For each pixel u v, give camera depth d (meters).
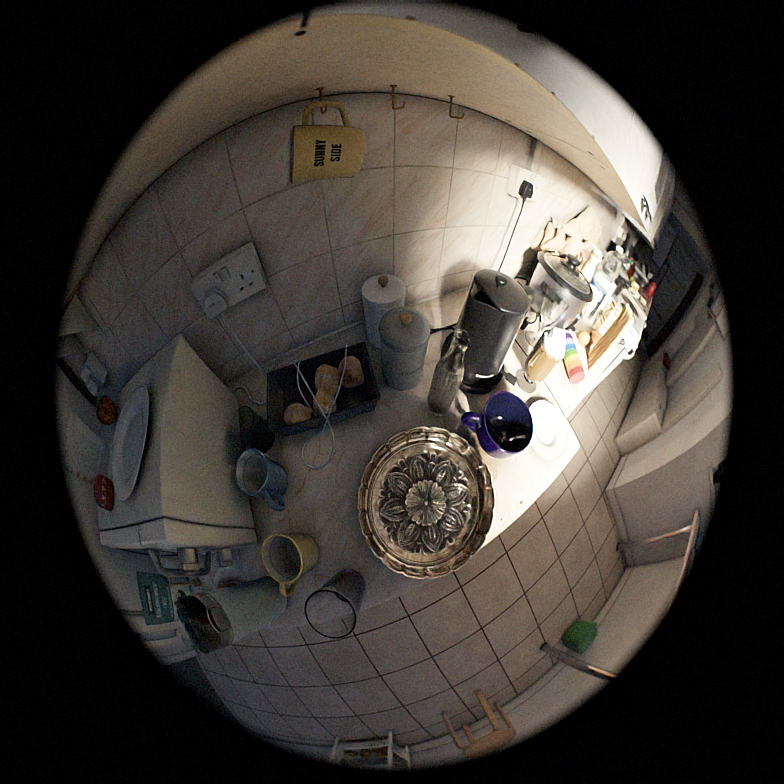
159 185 0.096
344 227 0.380
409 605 0.853
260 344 0.489
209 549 0.220
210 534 0.200
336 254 0.420
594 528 0.922
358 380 0.481
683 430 0.388
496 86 0.079
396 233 0.442
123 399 0.189
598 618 0.471
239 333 0.429
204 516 0.205
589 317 0.690
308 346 0.568
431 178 0.356
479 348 0.412
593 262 0.543
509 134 0.277
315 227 0.351
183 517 0.160
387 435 0.456
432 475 0.394
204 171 0.147
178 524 0.144
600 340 0.506
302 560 0.256
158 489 0.136
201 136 0.081
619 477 0.974
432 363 0.543
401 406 0.488
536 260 0.704
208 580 0.253
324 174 0.202
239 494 0.333
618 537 0.813
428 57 0.052
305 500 0.386
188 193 0.153
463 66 0.057
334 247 0.405
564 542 0.931
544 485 0.391
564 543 0.927
